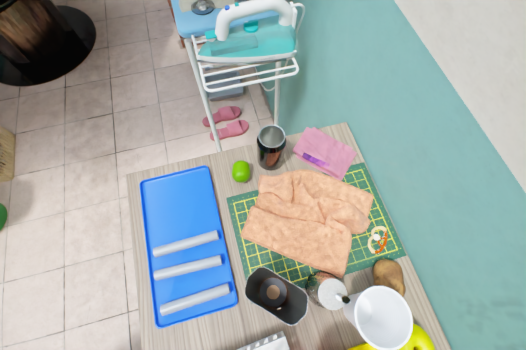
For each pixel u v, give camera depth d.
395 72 0.476
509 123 0.308
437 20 0.367
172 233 0.579
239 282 0.546
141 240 0.576
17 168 1.499
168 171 0.639
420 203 0.498
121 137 1.585
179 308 0.506
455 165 0.398
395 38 0.455
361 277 0.553
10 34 1.539
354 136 0.687
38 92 1.704
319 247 0.556
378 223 0.594
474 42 0.325
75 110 1.655
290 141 0.675
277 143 0.631
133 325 1.210
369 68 0.549
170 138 1.587
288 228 0.563
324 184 0.620
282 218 0.567
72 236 1.359
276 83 1.027
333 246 0.540
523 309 0.345
